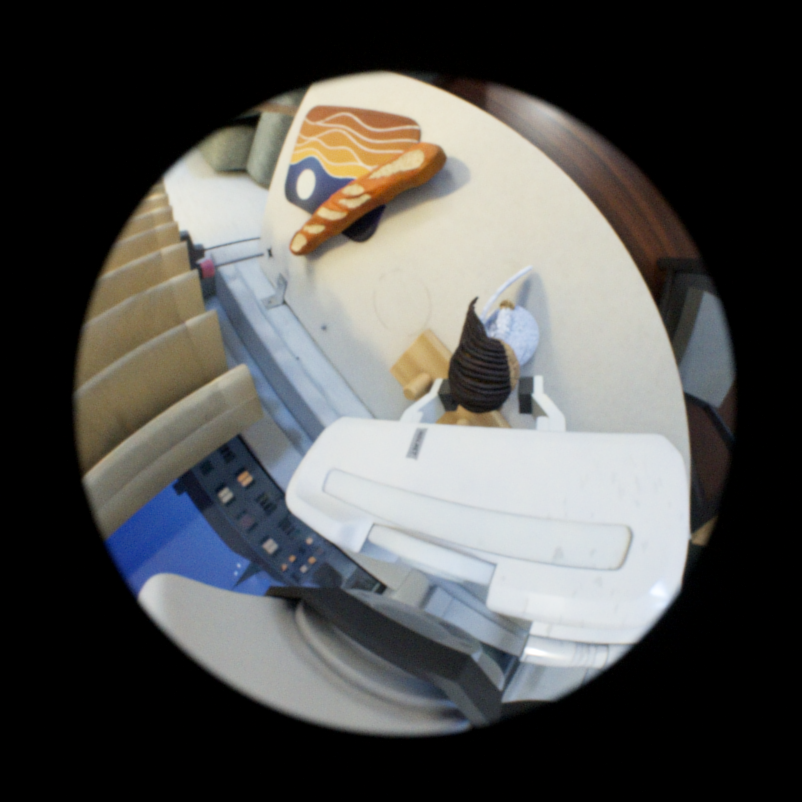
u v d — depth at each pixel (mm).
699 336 256
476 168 114
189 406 118
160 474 110
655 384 118
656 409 124
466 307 195
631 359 126
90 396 61
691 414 462
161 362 119
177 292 127
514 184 108
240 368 149
